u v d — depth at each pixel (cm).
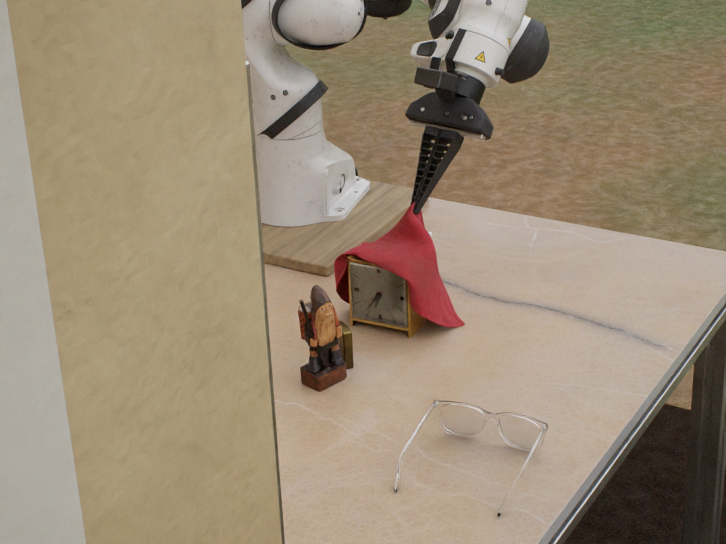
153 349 67.7
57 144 59.2
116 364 65.5
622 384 182.2
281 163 223.6
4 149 56.7
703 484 229.3
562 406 178.0
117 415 66.3
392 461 168.2
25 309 59.5
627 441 179.8
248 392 75.6
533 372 185.8
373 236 223.8
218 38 67.3
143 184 64.6
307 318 178.7
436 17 205.9
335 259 215.0
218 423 73.7
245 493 77.3
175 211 67.0
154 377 68.2
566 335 194.5
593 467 165.5
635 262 214.3
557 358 188.9
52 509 63.6
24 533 62.3
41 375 61.2
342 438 173.2
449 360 189.5
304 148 223.2
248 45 216.8
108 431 65.9
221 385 73.3
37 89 57.6
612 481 324.4
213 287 70.9
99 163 61.7
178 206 67.2
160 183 65.6
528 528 155.4
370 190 239.0
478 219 230.9
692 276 209.4
